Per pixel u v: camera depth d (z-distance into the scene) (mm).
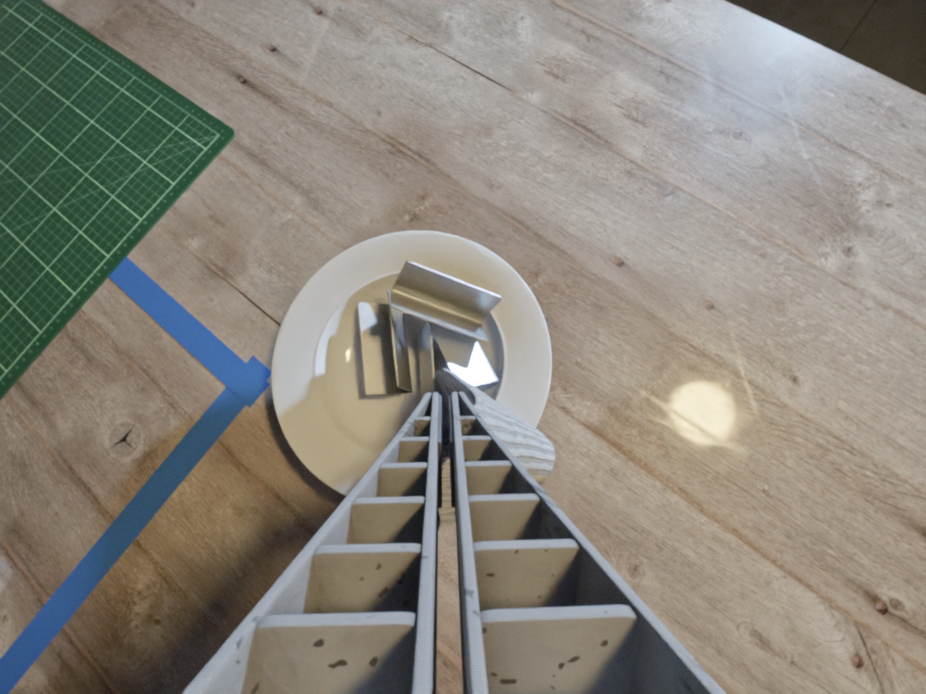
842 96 443
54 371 468
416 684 51
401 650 62
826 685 334
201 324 461
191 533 414
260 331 453
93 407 454
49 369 469
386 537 92
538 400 371
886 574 347
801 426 378
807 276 406
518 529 93
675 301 414
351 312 425
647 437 390
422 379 402
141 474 432
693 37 477
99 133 532
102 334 472
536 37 499
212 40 551
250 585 397
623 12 494
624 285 423
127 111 535
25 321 483
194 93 534
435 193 467
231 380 443
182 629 395
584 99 474
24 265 500
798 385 386
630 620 61
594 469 389
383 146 487
